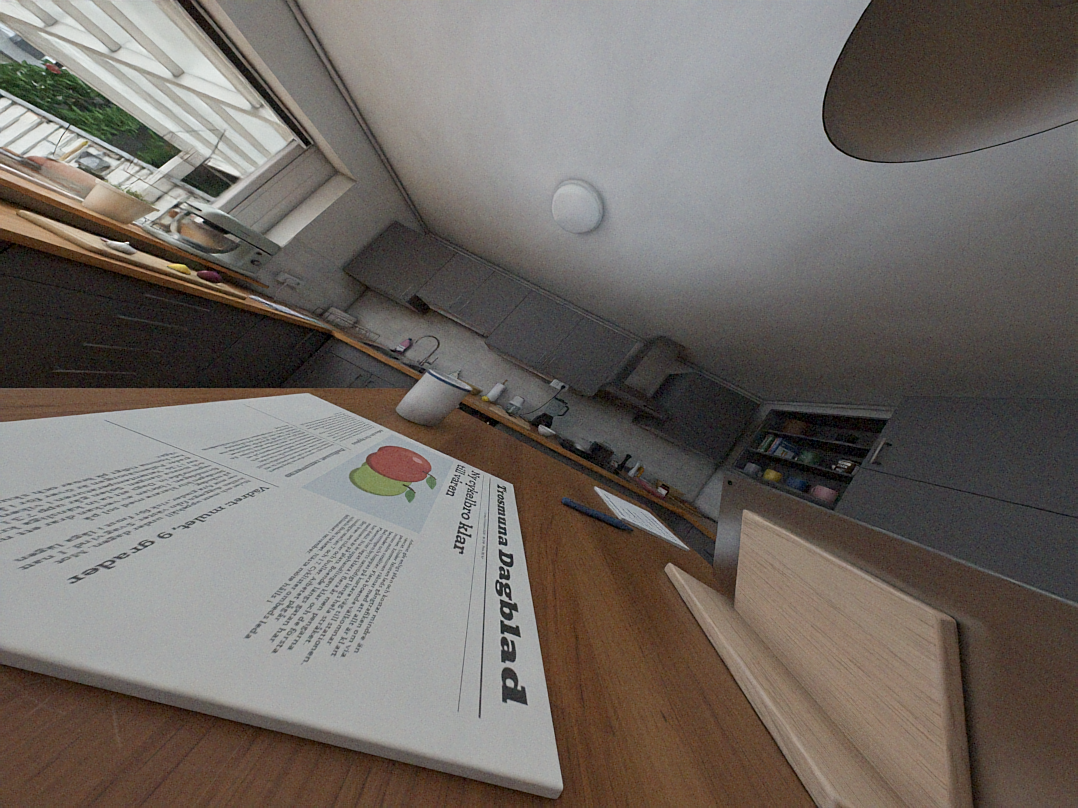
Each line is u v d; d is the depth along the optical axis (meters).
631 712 0.109
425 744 0.069
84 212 0.847
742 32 0.543
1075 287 0.662
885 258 0.805
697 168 0.822
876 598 0.150
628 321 2.086
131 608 0.067
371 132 1.422
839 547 0.183
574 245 1.496
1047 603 0.107
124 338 0.872
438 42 0.840
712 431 1.854
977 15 0.233
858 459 1.432
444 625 0.102
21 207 0.794
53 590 0.064
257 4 0.894
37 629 0.058
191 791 0.051
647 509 0.521
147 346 0.936
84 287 0.730
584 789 0.079
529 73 0.799
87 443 0.101
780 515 0.232
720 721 0.126
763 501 0.253
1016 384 0.988
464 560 0.140
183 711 0.059
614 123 0.815
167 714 0.057
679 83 0.661
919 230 0.704
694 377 1.904
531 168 1.132
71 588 0.065
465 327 2.228
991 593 0.121
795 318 1.210
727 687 0.151
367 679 0.076
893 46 0.248
